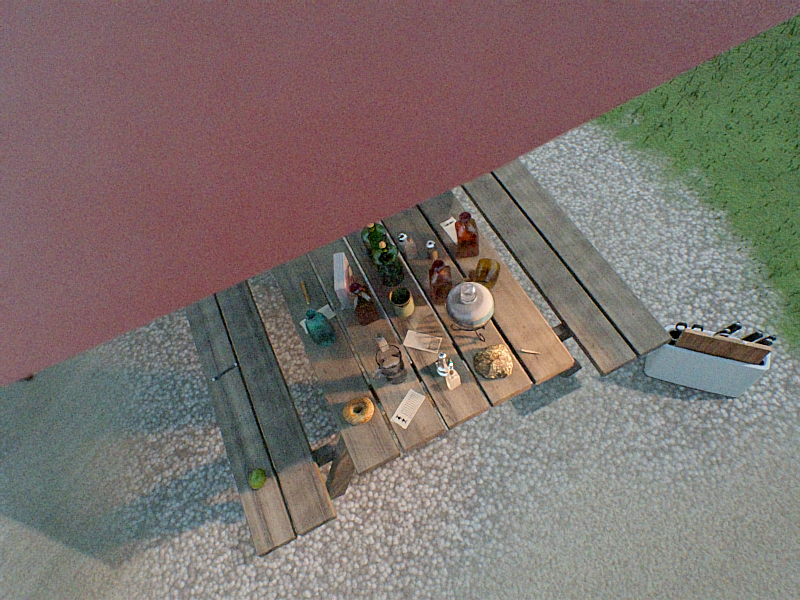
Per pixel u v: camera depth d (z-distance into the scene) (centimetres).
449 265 188.3
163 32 51.6
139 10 52.2
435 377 168.9
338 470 202.5
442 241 194.2
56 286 45.2
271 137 49.0
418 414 164.0
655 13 50.9
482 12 52.1
